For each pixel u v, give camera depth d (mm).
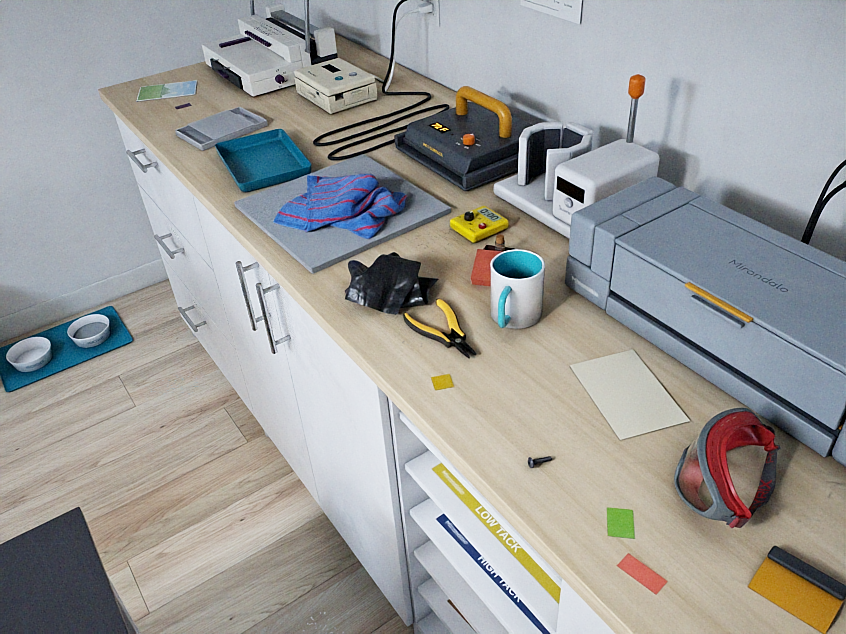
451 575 1428
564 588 907
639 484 915
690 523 868
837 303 937
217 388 2406
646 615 783
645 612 786
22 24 2221
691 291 998
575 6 1463
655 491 905
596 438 976
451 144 1531
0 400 2417
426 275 1282
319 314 1214
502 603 1238
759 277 987
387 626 1743
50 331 2681
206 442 2225
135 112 1908
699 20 1255
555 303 1202
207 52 2093
